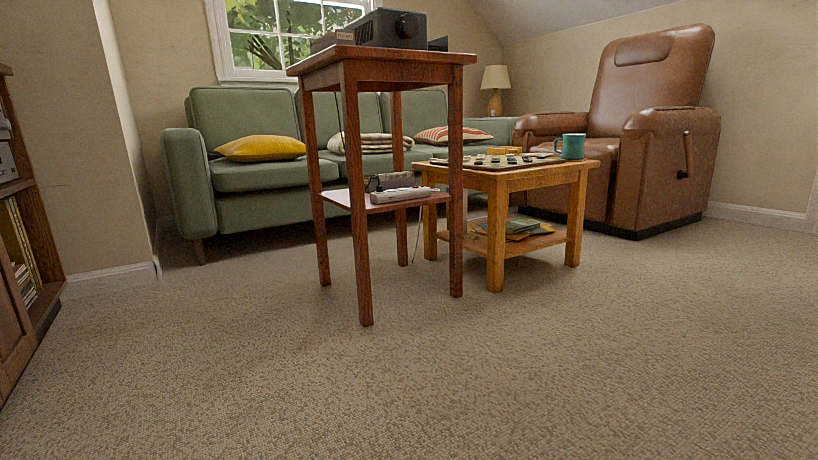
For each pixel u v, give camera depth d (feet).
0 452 2.521
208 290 4.912
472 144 8.653
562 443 2.445
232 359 3.442
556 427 2.572
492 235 4.387
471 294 4.555
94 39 4.411
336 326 3.940
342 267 5.539
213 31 7.518
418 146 8.287
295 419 2.718
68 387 3.139
